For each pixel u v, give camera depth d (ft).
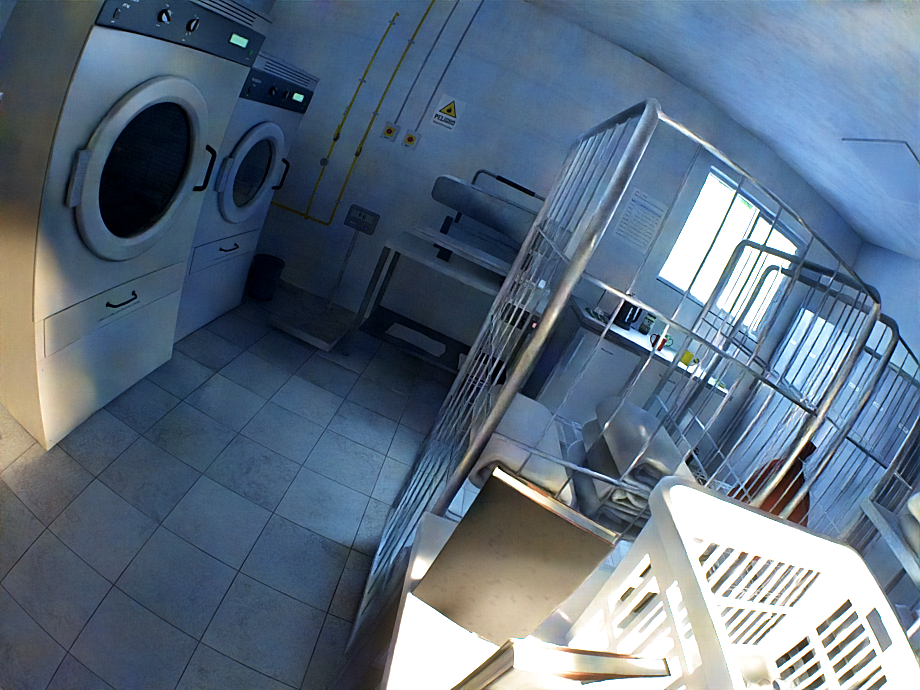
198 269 6.712
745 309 4.382
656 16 6.040
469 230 10.000
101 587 2.916
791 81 5.168
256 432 6.273
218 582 3.871
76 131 2.545
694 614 0.940
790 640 1.733
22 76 2.022
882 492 5.307
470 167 9.769
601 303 10.657
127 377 5.271
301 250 10.740
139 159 5.068
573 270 2.093
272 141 6.908
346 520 5.637
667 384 9.407
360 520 5.753
